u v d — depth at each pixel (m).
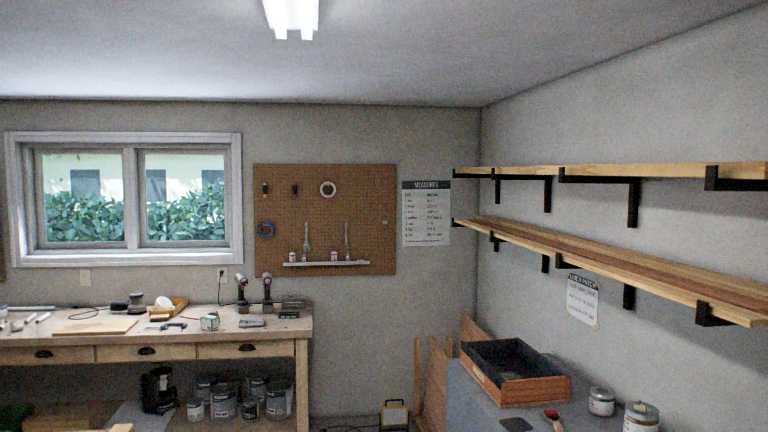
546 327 2.584
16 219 3.179
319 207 3.447
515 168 2.293
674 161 1.646
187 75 2.390
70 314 3.107
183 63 2.120
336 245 3.488
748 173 1.045
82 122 3.194
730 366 1.416
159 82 2.574
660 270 1.545
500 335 3.227
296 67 2.213
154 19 1.494
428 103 3.372
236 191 3.368
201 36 1.693
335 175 3.442
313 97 3.120
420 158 3.542
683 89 1.598
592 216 2.149
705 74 1.503
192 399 3.101
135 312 3.117
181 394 3.451
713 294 1.235
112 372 3.369
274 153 3.392
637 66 1.830
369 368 3.632
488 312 3.449
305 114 3.398
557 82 2.444
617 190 1.967
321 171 3.426
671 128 1.658
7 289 3.219
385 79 2.499
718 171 1.127
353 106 3.440
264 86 2.713
